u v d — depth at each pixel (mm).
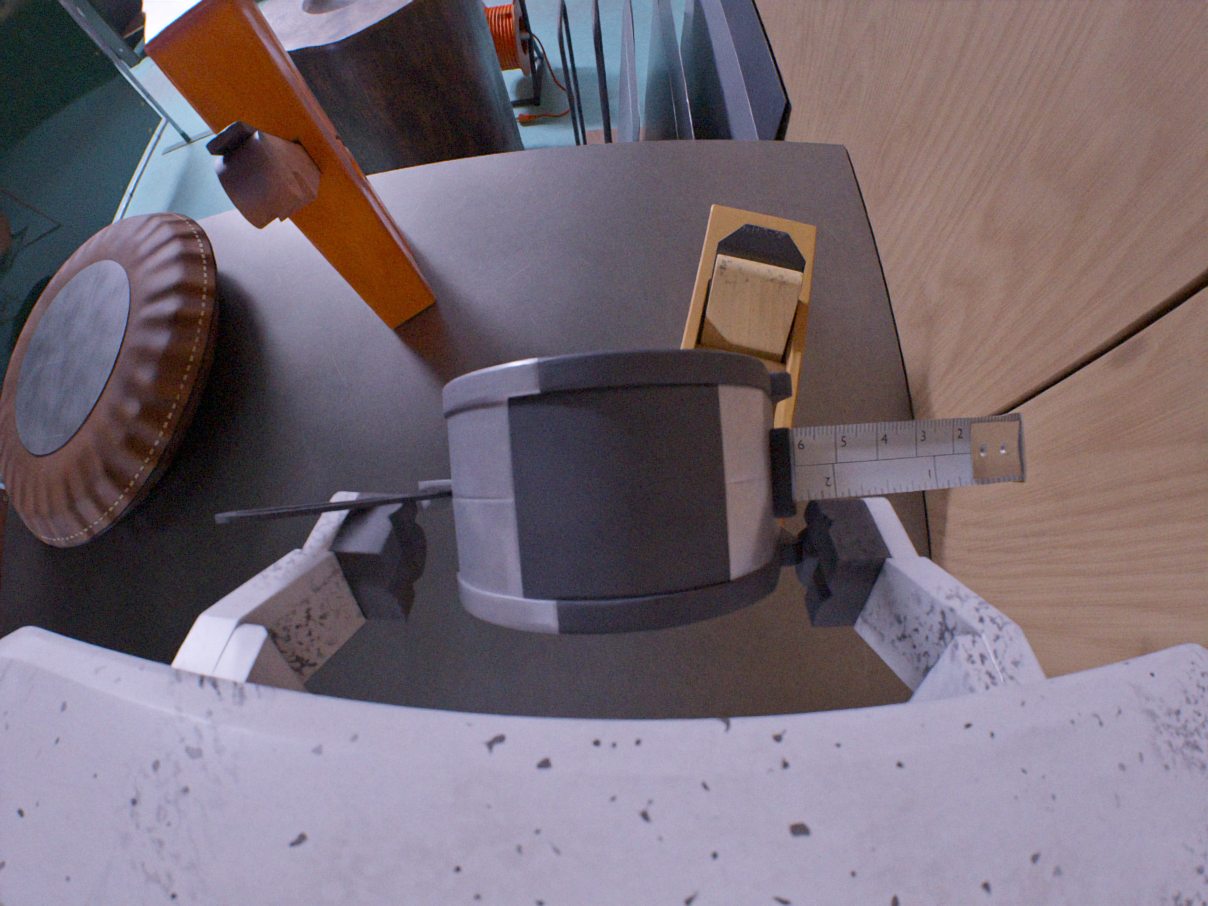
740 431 75
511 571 73
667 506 69
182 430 322
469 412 77
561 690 286
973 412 240
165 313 307
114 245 328
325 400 339
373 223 259
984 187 203
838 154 355
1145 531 127
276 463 332
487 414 74
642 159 364
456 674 292
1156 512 122
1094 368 151
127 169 1399
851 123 341
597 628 68
